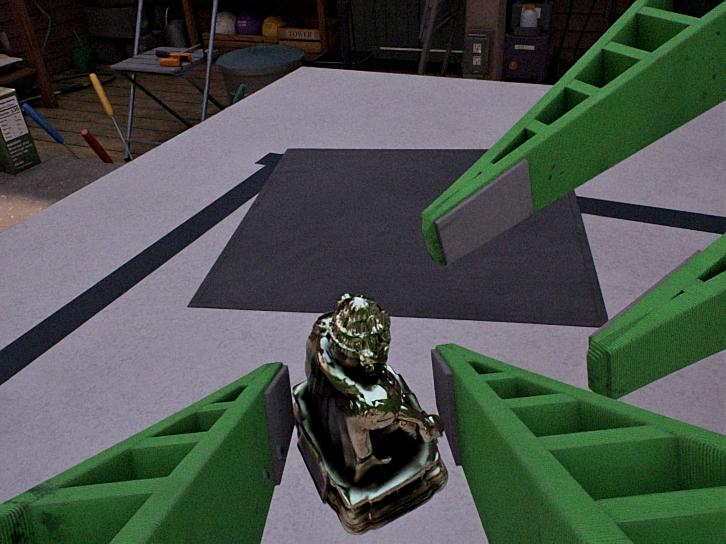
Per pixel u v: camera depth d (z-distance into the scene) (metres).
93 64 4.416
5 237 0.677
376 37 3.909
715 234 0.598
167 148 0.868
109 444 0.421
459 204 0.132
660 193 0.674
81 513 0.060
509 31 3.489
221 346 0.501
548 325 0.499
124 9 4.237
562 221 0.634
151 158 0.841
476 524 0.355
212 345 0.503
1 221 1.173
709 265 0.101
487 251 0.595
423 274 0.569
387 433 0.112
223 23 4.379
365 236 0.632
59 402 0.458
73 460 0.411
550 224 0.631
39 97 3.955
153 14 4.522
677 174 0.710
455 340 0.490
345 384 0.098
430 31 2.506
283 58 2.616
